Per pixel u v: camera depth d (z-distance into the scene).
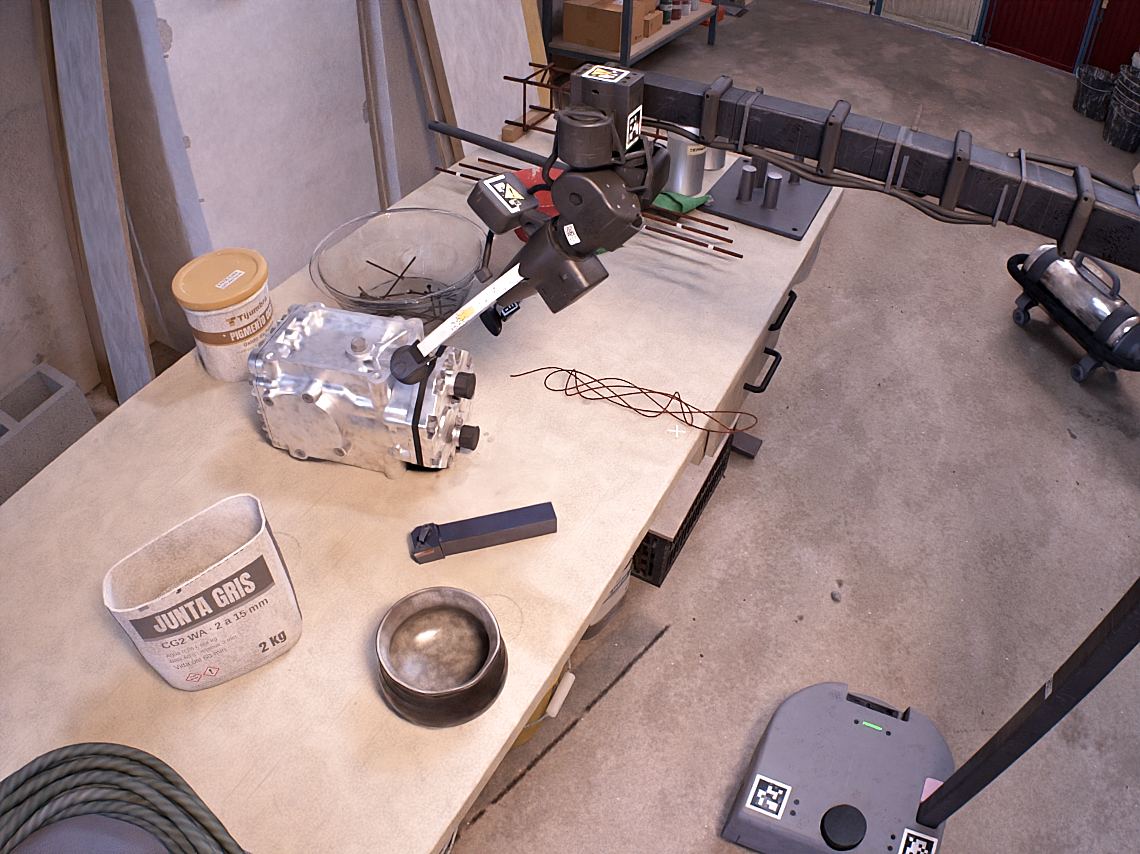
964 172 0.538
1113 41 4.273
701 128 0.623
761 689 1.448
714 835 1.238
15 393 1.756
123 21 1.407
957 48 4.686
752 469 1.873
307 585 0.796
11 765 0.614
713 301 1.181
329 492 0.890
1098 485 1.836
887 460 1.900
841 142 0.579
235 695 0.697
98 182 1.514
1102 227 0.510
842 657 1.497
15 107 1.529
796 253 1.292
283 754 0.657
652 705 1.425
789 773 1.168
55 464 0.904
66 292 1.856
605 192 0.620
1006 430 1.986
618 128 0.613
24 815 0.553
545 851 1.217
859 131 0.568
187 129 1.537
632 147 0.637
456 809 0.630
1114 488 1.827
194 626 0.631
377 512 0.871
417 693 0.626
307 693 0.705
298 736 0.672
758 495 1.813
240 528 0.699
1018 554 1.678
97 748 0.616
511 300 0.718
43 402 1.848
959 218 0.557
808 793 1.141
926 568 1.656
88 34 1.316
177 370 1.043
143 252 1.925
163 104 1.505
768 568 1.660
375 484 0.902
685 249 1.288
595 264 0.685
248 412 0.984
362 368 0.843
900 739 1.203
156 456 0.922
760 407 2.034
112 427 0.957
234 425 0.966
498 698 0.711
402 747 0.670
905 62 4.309
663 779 1.316
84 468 0.902
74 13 1.310
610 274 1.228
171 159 1.608
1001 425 2.000
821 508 1.785
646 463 0.935
